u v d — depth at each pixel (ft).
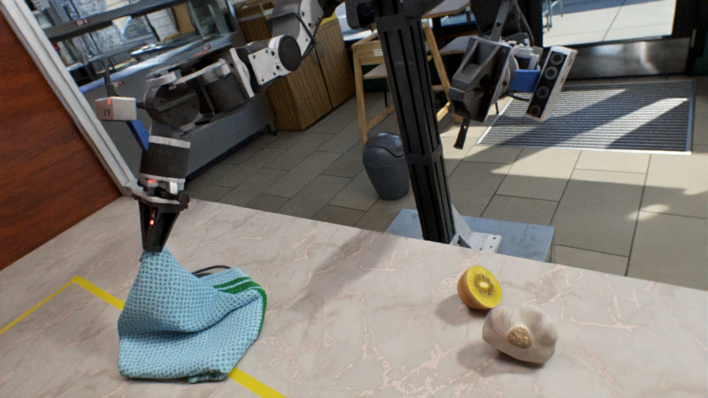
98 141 3.372
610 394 1.198
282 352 1.663
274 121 12.254
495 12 2.147
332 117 12.074
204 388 1.615
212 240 2.582
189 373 1.635
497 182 6.926
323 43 11.839
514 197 6.451
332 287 1.912
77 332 2.149
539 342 1.276
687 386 1.161
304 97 11.502
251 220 2.665
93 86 8.638
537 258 3.170
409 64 2.441
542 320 1.284
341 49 12.495
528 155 7.384
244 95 2.006
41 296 2.566
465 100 1.356
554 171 6.751
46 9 21.194
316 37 11.585
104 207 3.574
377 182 7.080
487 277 1.576
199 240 2.627
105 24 8.735
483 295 1.514
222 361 1.614
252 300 1.907
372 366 1.494
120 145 8.617
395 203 7.229
